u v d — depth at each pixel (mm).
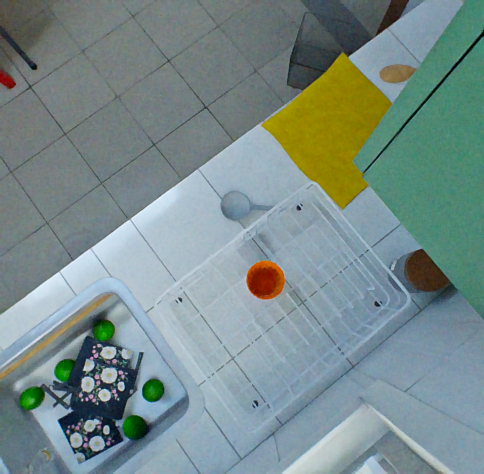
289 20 2084
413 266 852
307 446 697
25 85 2044
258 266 897
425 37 1076
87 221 1929
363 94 1048
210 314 968
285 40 2067
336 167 1018
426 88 285
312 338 956
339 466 680
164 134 1994
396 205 431
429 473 520
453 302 861
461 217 346
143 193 1948
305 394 937
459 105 267
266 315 871
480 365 560
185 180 1021
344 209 1005
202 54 2060
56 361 1117
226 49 2063
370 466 610
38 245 1913
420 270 851
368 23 2077
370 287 953
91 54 2067
